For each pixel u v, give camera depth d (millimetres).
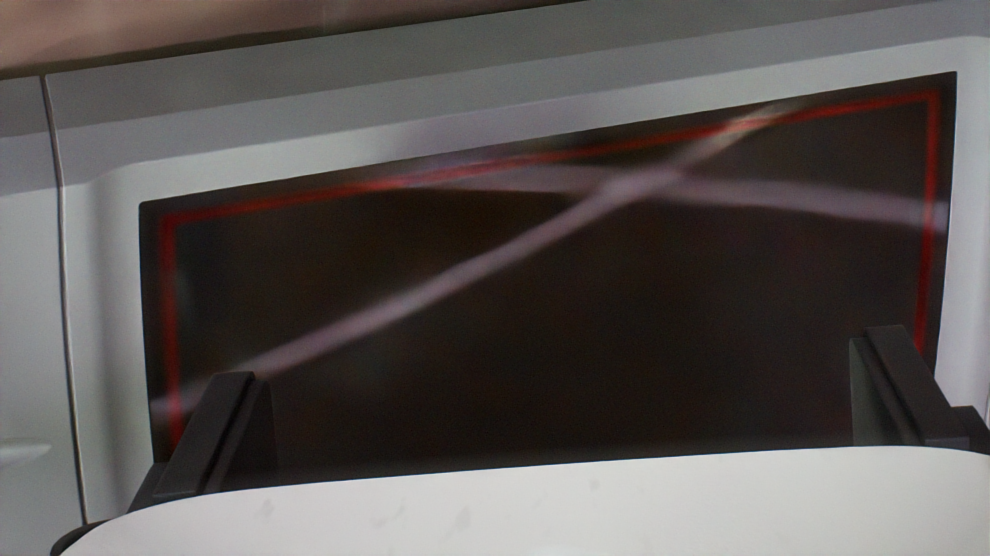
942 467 160
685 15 284
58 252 242
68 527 260
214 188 249
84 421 254
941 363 311
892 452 164
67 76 262
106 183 242
